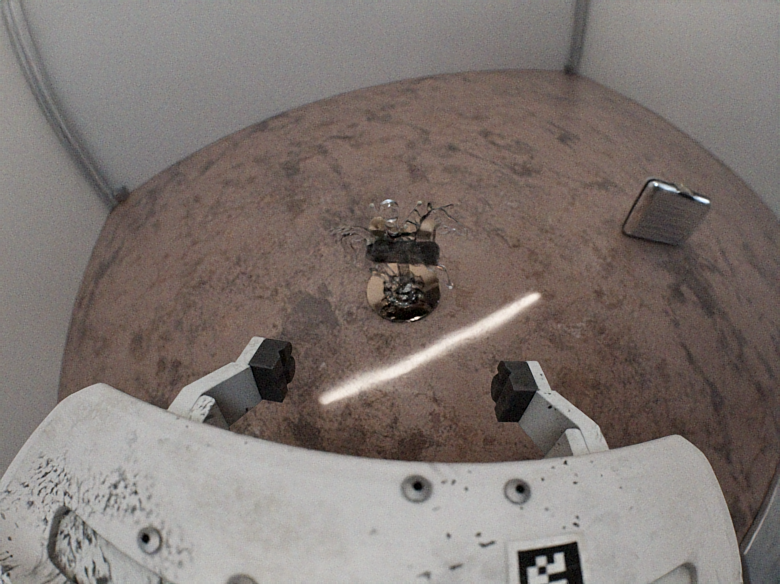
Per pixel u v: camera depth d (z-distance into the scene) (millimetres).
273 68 445
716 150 378
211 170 419
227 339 224
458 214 279
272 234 292
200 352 219
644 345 179
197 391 71
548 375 182
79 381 208
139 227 361
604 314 201
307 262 263
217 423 70
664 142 393
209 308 245
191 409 65
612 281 217
